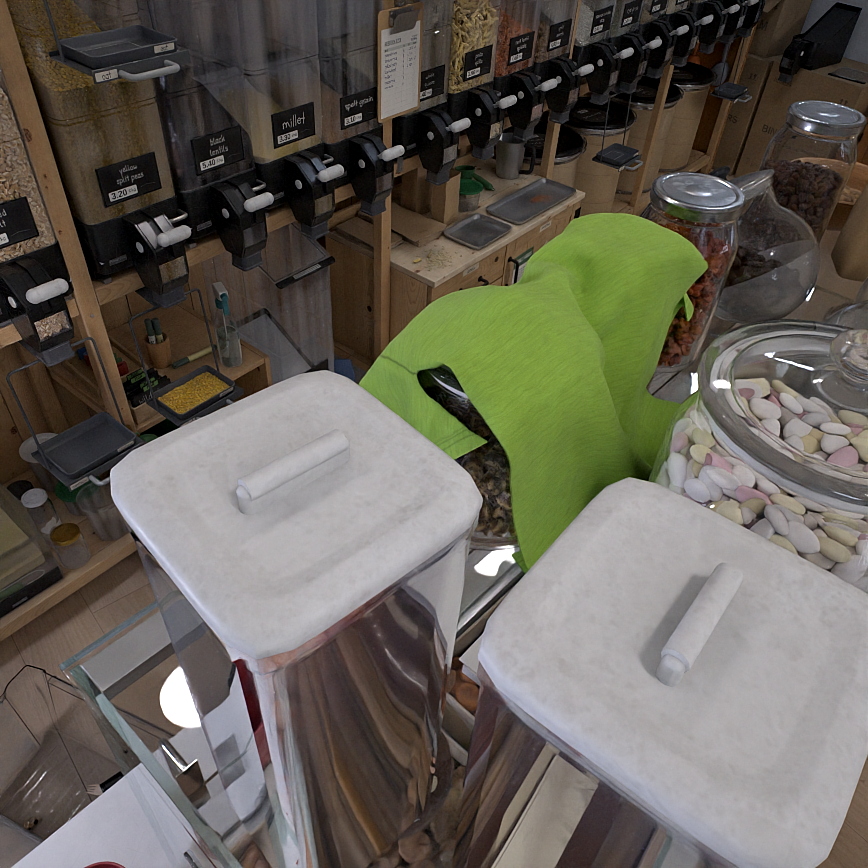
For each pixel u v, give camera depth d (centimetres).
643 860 41.7
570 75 247.9
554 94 253.3
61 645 197.9
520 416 51.9
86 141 139.9
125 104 142.5
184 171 159.3
